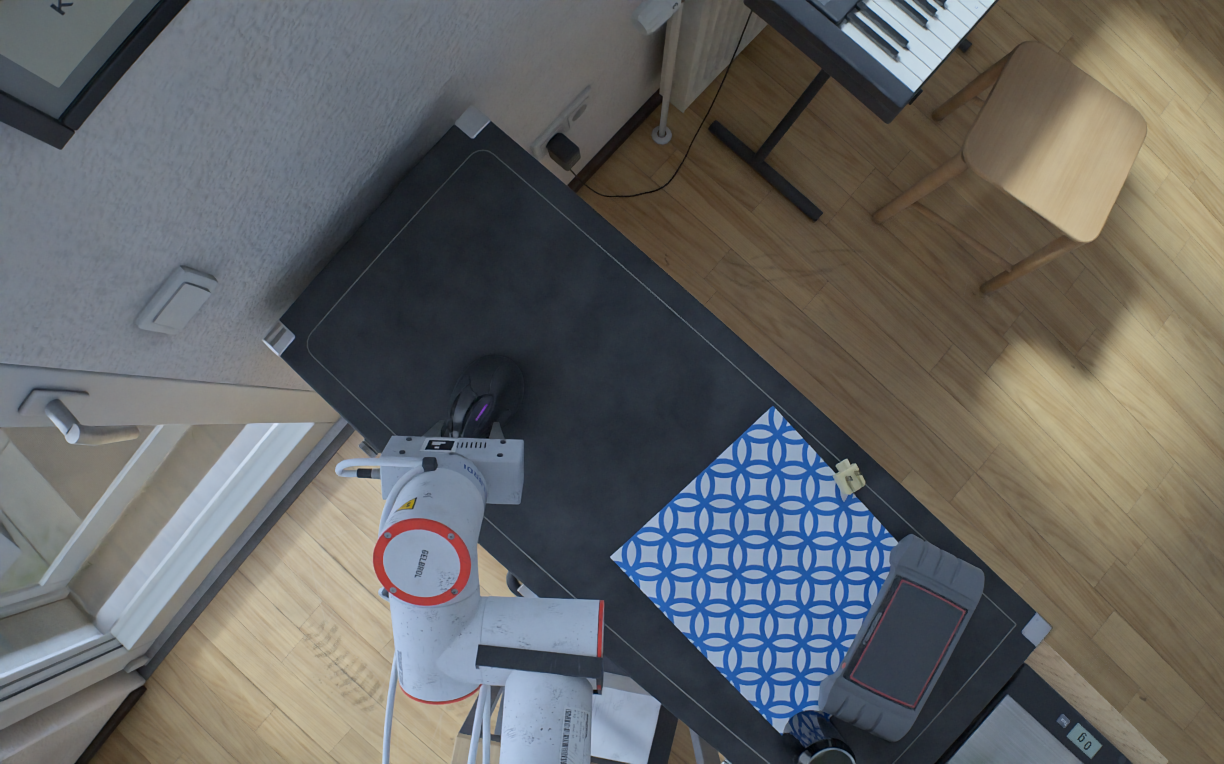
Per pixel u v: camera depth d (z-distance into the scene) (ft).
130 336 2.626
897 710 2.997
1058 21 6.206
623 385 3.184
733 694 3.139
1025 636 3.134
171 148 2.126
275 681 6.081
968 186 6.164
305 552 6.114
